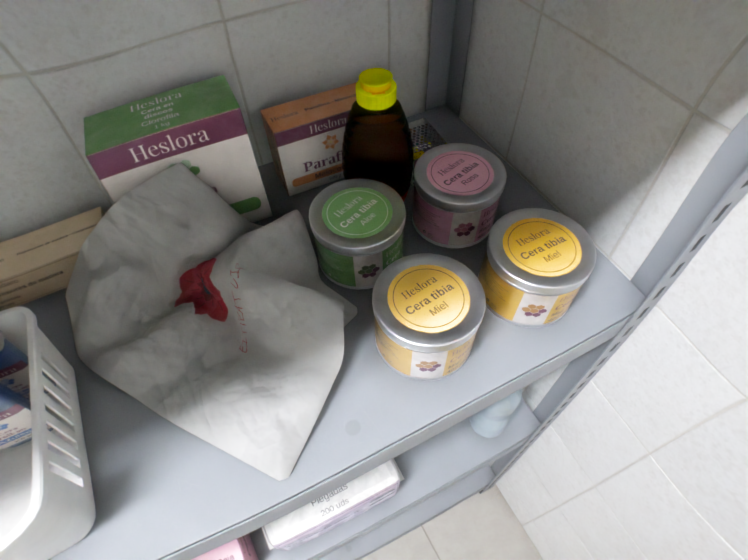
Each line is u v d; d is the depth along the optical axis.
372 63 0.596
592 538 0.817
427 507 1.102
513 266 0.411
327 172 0.573
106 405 0.413
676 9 0.344
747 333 0.391
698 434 0.488
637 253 0.482
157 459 0.384
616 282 0.483
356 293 0.483
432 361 0.388
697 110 0.358
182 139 0.431
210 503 0.362
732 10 0.319
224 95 0.446
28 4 0.391
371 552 1.062
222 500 0.364
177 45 0.468
